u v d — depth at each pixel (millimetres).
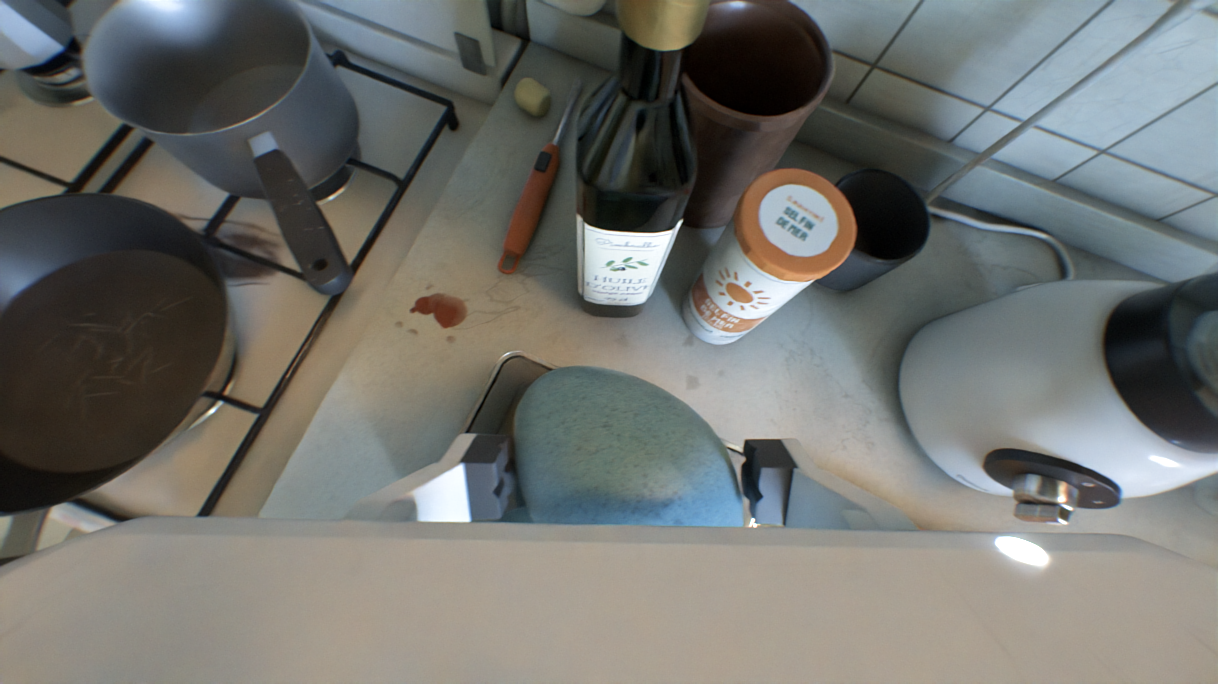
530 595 66
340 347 423
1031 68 356
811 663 57
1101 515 403
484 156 445
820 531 80
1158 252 448
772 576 70
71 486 315
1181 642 60
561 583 68
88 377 354
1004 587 68
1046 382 291
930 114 420
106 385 354
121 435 345
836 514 103
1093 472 287
